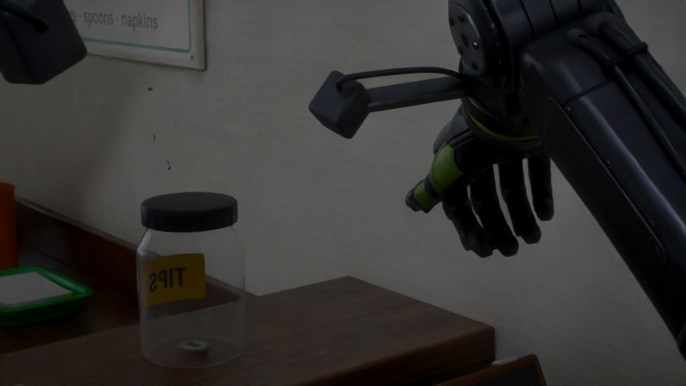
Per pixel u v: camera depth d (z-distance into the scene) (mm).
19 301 1412
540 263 934
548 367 942
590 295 895
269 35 1214
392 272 1095
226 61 1292
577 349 913
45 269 1560
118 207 1572
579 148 487
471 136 618
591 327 898
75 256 1666
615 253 869
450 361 952
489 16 513
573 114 481
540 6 512
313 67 1157
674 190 451
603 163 471
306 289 1096
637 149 464
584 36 498
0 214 1608
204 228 863
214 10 1299
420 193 707
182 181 1413
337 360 899
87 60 1591
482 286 994
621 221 476
